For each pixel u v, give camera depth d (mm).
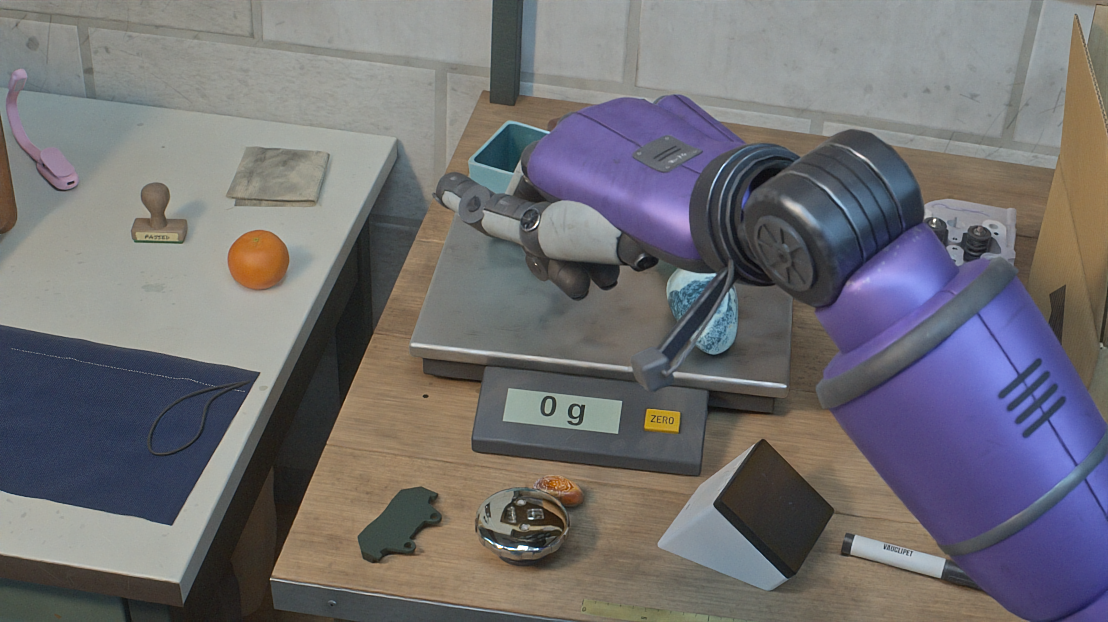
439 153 1920
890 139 1903
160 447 1415
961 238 1639
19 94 1849
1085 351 1304
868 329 949
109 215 1684
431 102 1878
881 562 1336
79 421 1422
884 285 942
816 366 1541
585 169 1080
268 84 1862
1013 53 1836
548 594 1253
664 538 1309
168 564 1308
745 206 967
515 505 1275
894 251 956
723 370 1430
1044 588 955
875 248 955
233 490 1422
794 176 949
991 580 971
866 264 949
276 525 2072
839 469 1428
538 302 1466
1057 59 1838
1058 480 940
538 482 1327
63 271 1595
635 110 1128
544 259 1198
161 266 1628
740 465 1305
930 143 1906
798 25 1817
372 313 2059
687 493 1374
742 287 1535
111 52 1835
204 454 1418
